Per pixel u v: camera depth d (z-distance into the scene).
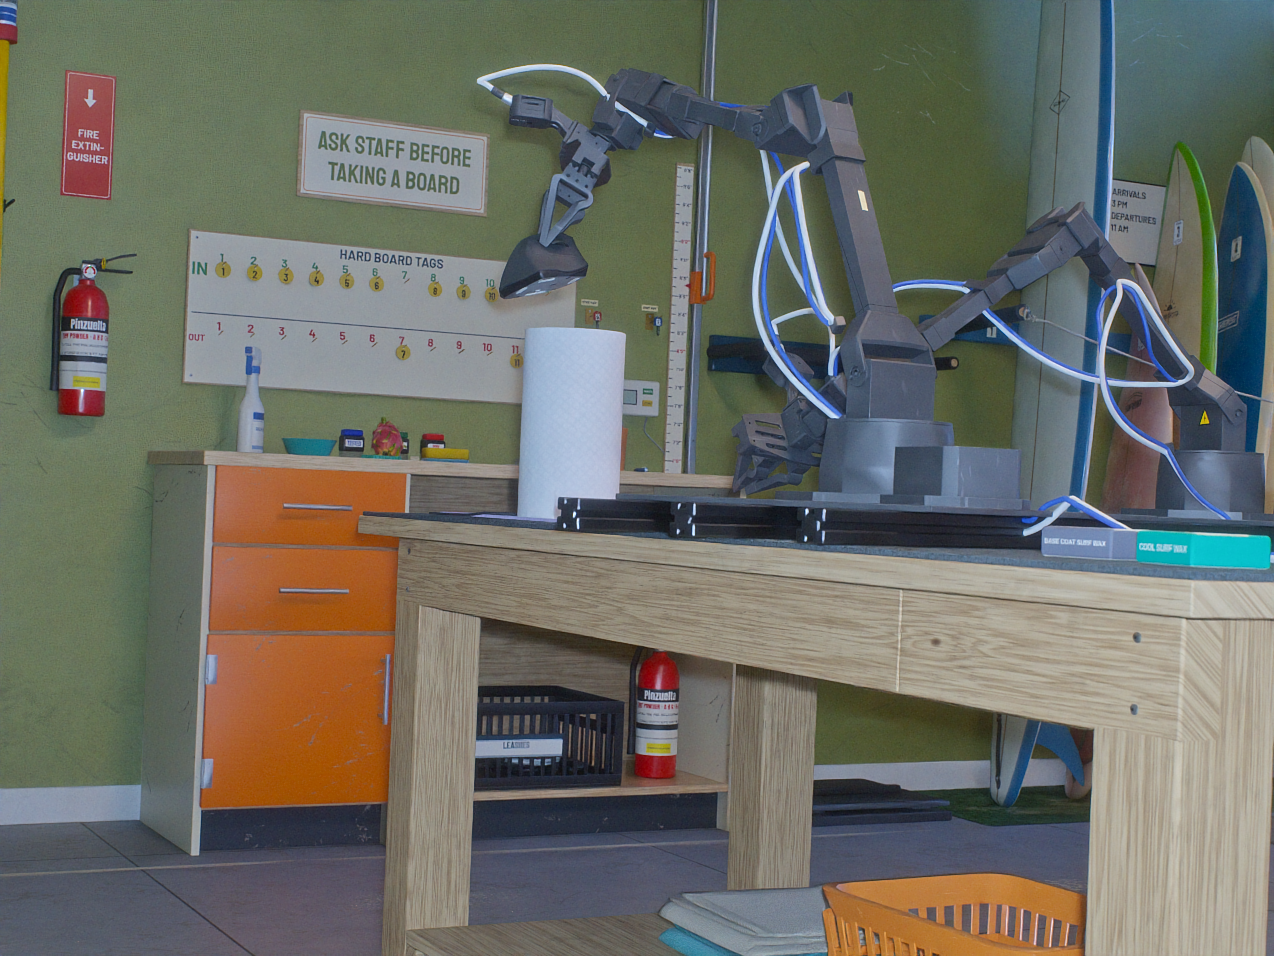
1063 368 2.358
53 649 4.766
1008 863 4.755
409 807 2.597
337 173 5.069
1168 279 6.056
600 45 5.418
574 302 5.375
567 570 2.202
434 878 2.609
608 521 1.872
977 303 2.310
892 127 5.862
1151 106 6.317
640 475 4.904
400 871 2.617
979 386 6.020
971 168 5.996
